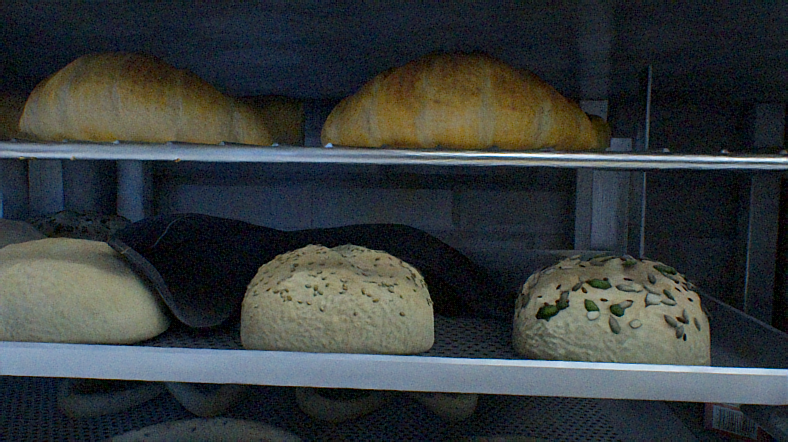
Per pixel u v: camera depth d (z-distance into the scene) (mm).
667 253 1039
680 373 289
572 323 324
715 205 1029
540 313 332
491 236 1057
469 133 330
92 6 427
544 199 1045
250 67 693
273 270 353
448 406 533
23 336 344
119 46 577
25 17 464
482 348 373
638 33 483
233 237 486
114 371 314
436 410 535
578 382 298
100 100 349
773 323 976
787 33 474
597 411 567
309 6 416
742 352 370
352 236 463
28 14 454
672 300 319
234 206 1078
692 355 315
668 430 510
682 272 1043
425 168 1053
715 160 271
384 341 336
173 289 458
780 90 813
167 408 557
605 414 562
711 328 417
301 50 582
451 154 278
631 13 420
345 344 334
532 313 338
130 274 366
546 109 335
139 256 381
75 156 289
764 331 366
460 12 426
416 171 1054
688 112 1020
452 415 534
